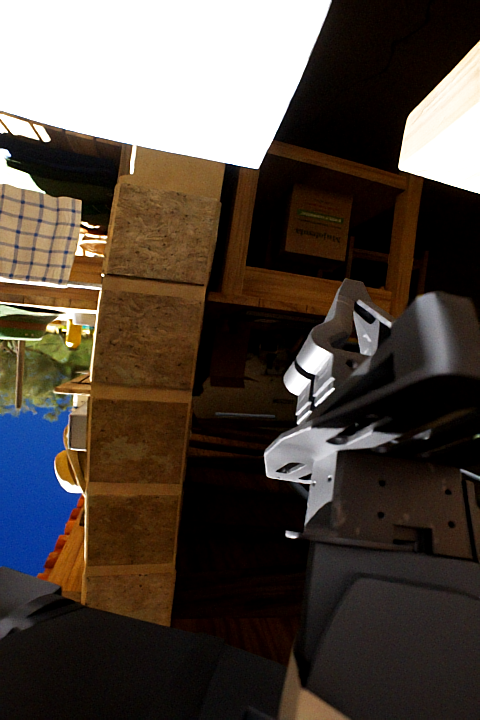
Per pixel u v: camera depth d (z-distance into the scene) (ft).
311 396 0.440
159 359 2.132
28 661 0.254
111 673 0.256
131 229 1.970
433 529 0.305
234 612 6.051
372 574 0.269
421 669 0.204
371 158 3.744
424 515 0.312
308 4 0.670
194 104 0.922
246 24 0.709
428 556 0.271
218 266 7.063
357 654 0.214
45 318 3.263
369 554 0.283
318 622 0.259
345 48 2.511
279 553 8.845
